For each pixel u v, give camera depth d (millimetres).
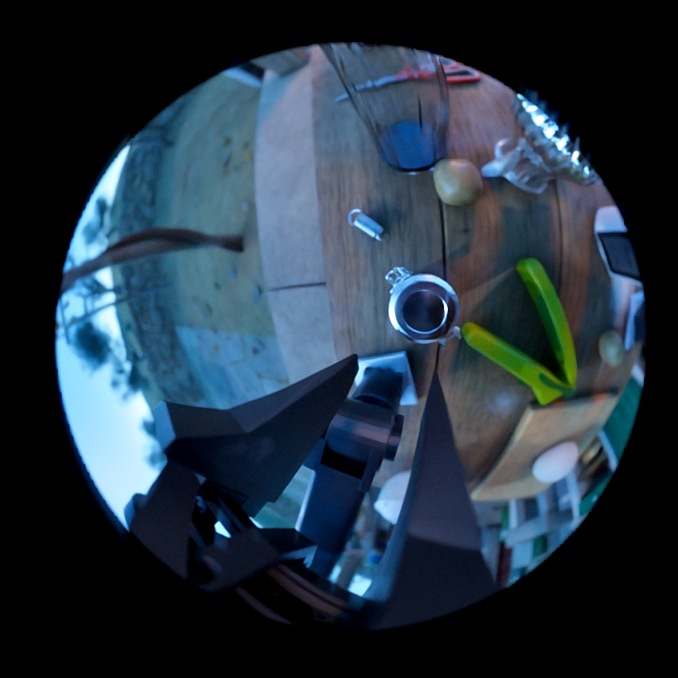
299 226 373
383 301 213
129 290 1880
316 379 67
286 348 550
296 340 518
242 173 956
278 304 492
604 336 81
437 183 116
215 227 1292
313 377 68
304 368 553
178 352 3206
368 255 197
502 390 189
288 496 5670
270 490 54
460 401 222
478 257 150
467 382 207
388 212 168
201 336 2259
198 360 2785
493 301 160
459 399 221
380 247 188
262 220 401
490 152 90
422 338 118
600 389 101
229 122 714
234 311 1605
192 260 1665
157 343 2667
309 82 157
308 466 122
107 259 311
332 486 116
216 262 1460
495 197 114
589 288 89
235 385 2305
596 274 76
